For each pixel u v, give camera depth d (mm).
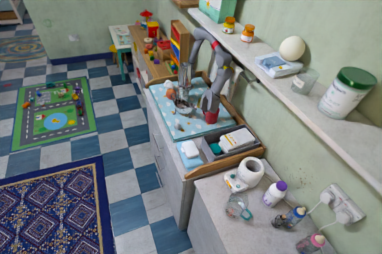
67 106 2727
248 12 1096
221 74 1187
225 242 918
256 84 1172
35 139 2341
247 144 1208
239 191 1055
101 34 3291
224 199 1051
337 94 631
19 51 3576
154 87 1587
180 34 1579
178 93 1443
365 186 751
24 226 1735
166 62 1984
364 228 791
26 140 2325
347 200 806
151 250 1670
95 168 2137
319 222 987
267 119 1156
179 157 1208
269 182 1130
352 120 679
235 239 928
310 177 973
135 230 1764
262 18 1016
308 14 797
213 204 1031
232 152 1137
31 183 1991
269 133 1168
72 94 2830
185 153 1131
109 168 2149
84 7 2962
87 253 1630
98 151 2283
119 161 2212
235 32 1096
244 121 1328
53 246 1649
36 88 2938
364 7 630
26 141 2315
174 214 1729
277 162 1163
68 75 3194
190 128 1320
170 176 1475
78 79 3132
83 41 3268
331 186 847
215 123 1362
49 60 3446
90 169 2126
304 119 690
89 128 2493
